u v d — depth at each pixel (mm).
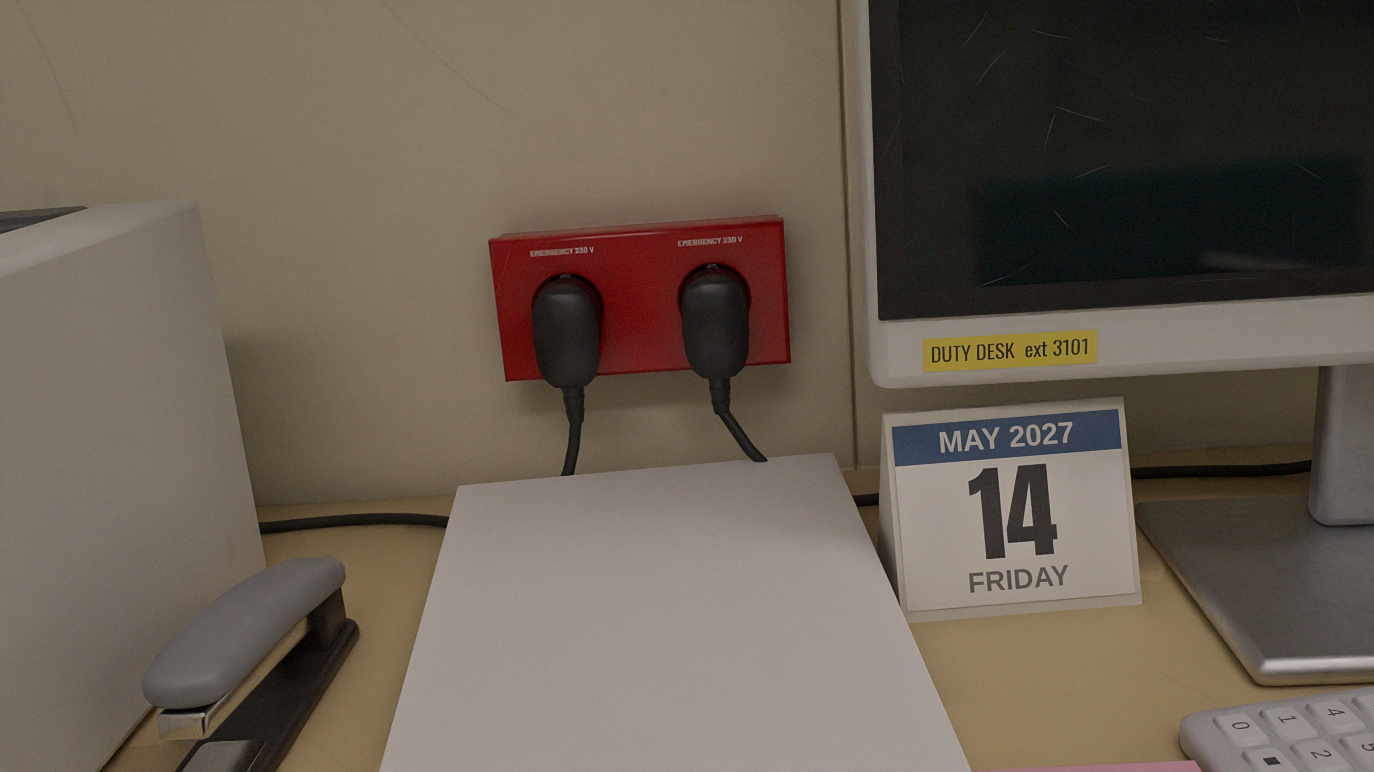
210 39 673
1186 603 543
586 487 652
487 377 726
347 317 717
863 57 492
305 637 541
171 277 552
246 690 466
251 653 455
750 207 693
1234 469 675
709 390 725
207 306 588
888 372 525
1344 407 559
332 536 693
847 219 696
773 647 494
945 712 446
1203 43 476
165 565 529
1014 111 488
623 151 685
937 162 496
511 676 488
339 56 674
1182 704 467
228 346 724
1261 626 495
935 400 723
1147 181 493
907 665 476
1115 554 546
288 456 743
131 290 515
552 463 741
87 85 682
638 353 680
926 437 548
